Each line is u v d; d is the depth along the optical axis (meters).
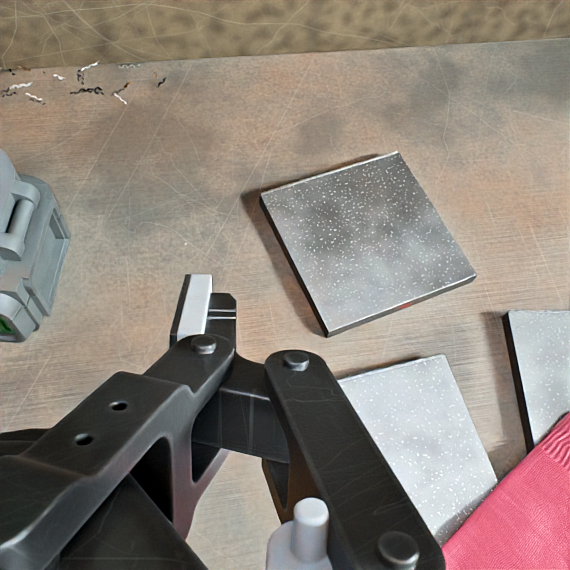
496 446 0.270
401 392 0.269
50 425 0.257
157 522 0.084
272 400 0.114
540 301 0.305
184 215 0.310
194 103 0.344
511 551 0.240
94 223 0.303
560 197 0.336
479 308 0.300
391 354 0.285
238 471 0.255
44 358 0.270
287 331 0.286
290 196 0.311
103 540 0.079
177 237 0.304
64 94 0.339
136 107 0.339
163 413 0.098
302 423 0.103
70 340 0.275
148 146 0.328
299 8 0.368
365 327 0.290
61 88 0.341
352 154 0.337
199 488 0.118
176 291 0.290
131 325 0.280
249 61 0.363
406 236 0.306
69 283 0.287
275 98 0.351
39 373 0.267
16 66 0.370
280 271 0.300
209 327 0.144
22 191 0.240
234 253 0.302
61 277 0.288
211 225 0.309
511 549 0.241
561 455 0.259
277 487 0.116
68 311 0.281
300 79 0.360
